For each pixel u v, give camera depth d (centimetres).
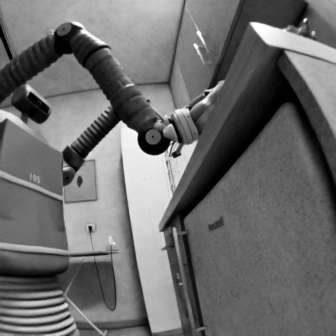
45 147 81.6
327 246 14.1
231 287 34.6
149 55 270.6
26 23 171.8
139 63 280.7
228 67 94.6
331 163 13.2
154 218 188.6
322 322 12.5
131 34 233.2
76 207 237.7
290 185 19.3
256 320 25.2
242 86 21.3
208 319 49.0
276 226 21.9
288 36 17.3
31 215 62.3
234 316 33.0
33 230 60.0
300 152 17.4
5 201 54.5
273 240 22.5
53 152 86.3
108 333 169.6
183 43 132.8
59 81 273.9
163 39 249.1
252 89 21.4
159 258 175.1
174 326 151.2
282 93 22.5
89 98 300.0
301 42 17.4
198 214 51.1
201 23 98.4
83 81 287.4
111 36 229.4
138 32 232.3
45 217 69.3
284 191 20.3
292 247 19.0
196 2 97.4
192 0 101.8
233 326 33.2
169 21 223.9
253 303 26.6
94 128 105.0
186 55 131.4
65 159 102.6
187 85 139.5
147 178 202.3
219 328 40.8
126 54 261.4
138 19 214.4
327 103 13.9
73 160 101.6
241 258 30.7
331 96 14.5
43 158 78.9
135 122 51.6
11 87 53.0
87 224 228.0
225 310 37.4
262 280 24.6
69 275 205.6
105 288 205.8
